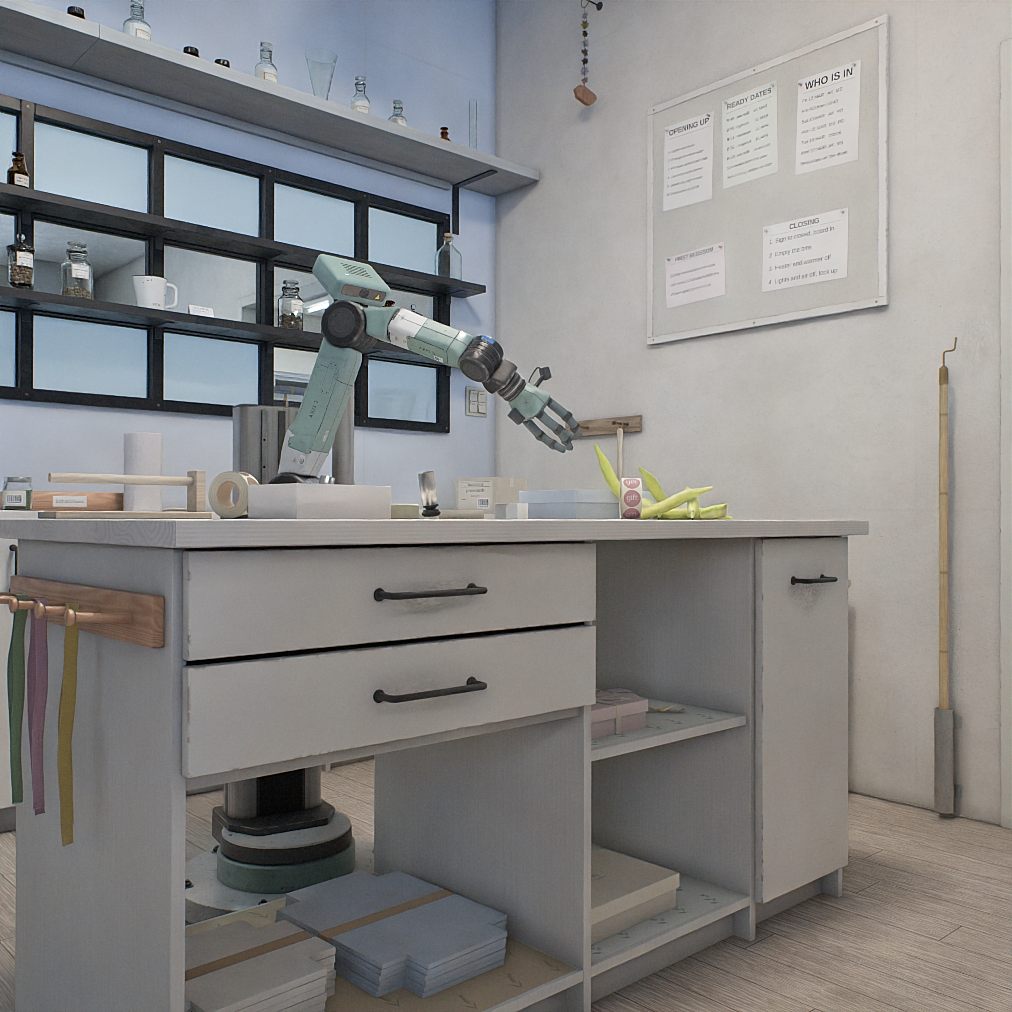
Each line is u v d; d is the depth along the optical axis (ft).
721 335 10.858
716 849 6.449
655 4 11.582
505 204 13.538
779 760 6.363
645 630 6.907
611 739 5.582
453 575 4.548
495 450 13.666
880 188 9.428
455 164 12.412
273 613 3.927
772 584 6.315
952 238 8.974
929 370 9.125
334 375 6.749
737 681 6.334
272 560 3.925
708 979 5.737
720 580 6.437
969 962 5.967
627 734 5.713
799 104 10.091
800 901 6.888
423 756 6.275
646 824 6.890
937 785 8.819
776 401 10.335
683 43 11.272
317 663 4.062
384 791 6.594
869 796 9.519
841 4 9.809
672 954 5.931
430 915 5.534
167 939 3.727
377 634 4.262
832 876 7.013
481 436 13.515
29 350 9.549
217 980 4.613
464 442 13.311
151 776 3.849
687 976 5.773
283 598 3.957
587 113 12.392
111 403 10.079
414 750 6.346
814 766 6.648
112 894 4.147
